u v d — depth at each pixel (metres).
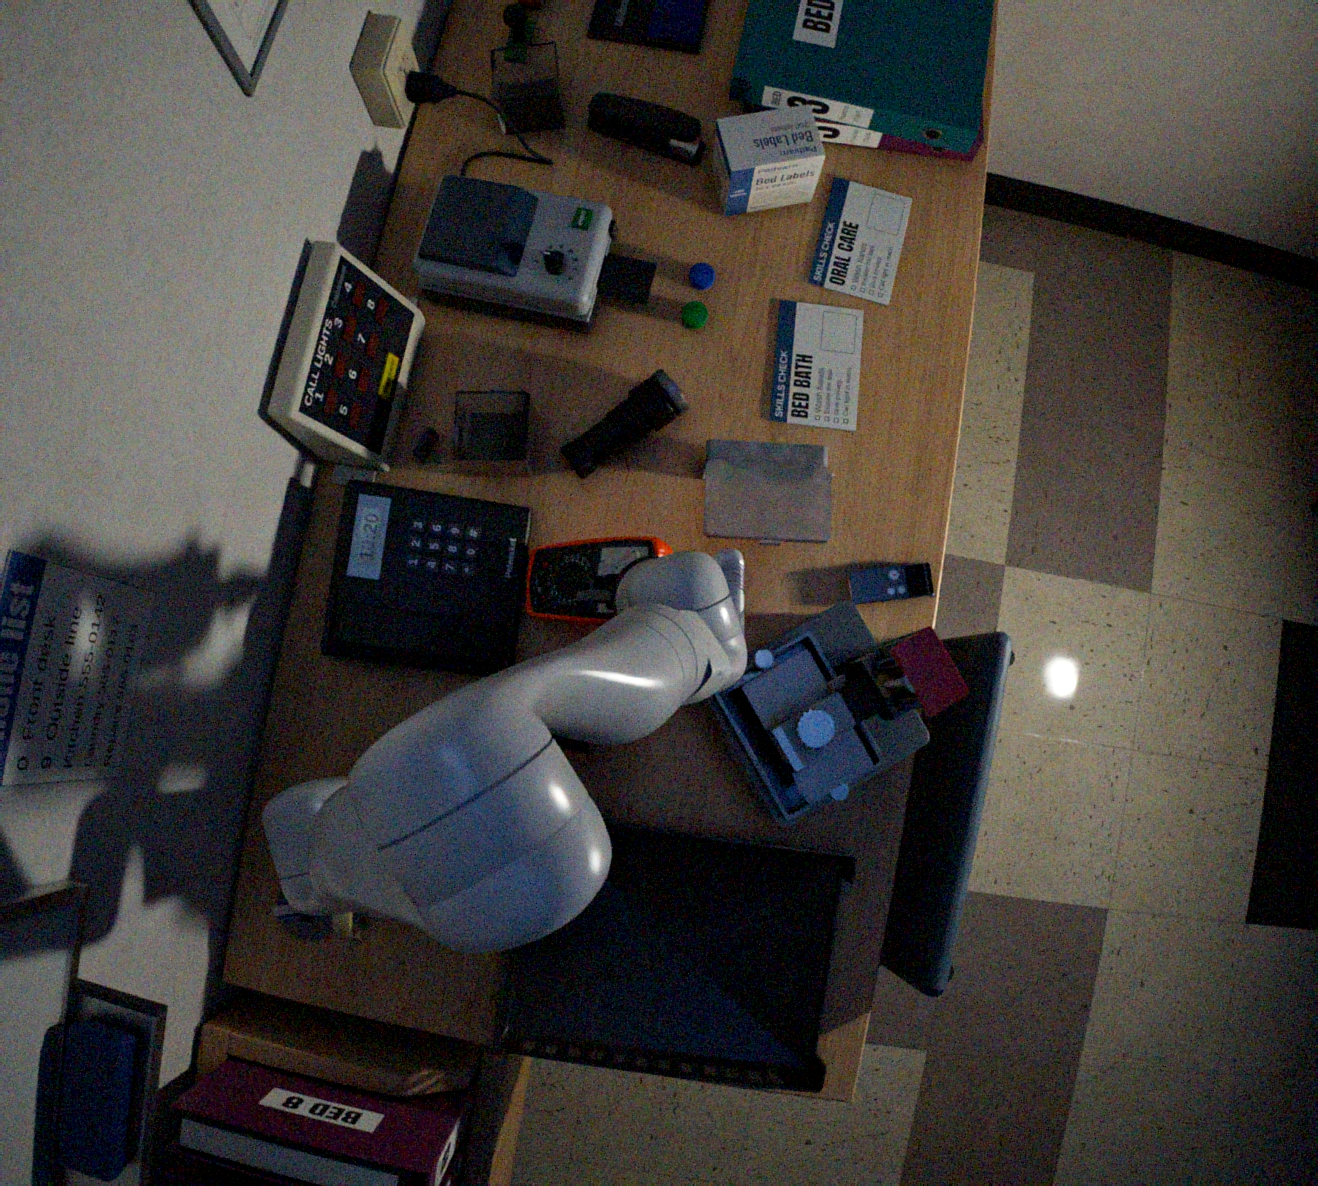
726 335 1.196
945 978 1.038
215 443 0.896
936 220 1.225
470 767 0.411
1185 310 2.009
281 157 0.901
